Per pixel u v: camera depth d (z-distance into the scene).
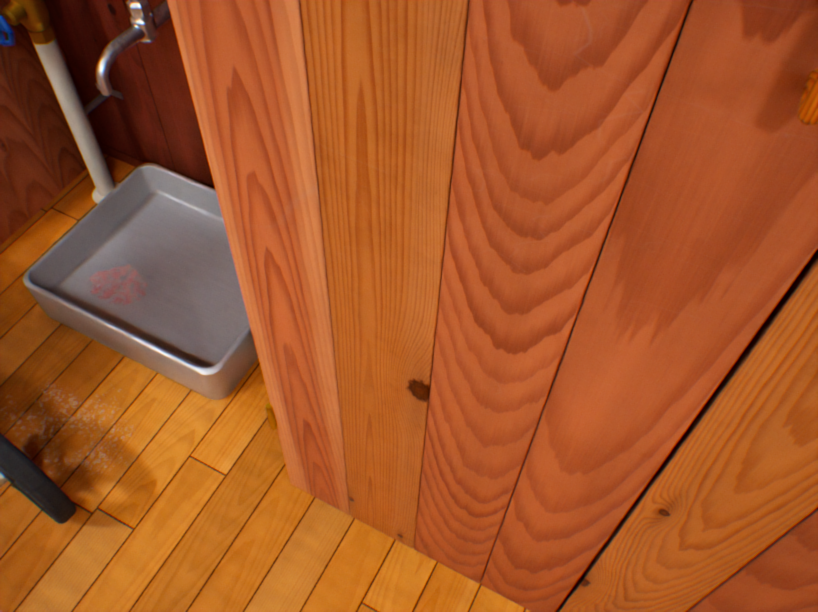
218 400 1.342
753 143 0.390
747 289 0.463
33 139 1.498
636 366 0.570
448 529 1.017
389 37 0.451
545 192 0.483
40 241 1.541
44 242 1.540
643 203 0.452
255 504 1.232
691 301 0.493
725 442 0.586
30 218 1.573
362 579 1.168
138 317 1.397
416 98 0.477
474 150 0.486
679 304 0.500
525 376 0.652
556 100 0.428
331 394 0.874
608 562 0.852
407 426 0.840
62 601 1.135
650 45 0.377
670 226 0.455
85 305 1.409
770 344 0.488
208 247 1.500
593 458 0.699
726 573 0.740
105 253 1.483
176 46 1.310
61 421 1.308
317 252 0.664
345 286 0.684
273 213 0.652
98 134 1.651
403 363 0.738
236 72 0.540
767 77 0.361
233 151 0.612
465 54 0.434
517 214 0.510
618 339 0.556
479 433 0.770
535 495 0.814
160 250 1.492
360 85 0.491
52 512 1.081
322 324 0.758
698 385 0.552
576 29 0.390
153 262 1.474
